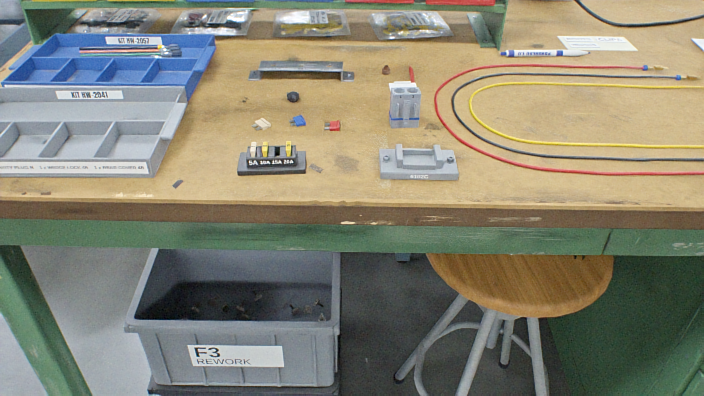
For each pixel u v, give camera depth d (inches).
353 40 36.72
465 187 24.48
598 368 49.40
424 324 62.36
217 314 51.73
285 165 25.00
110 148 26.11
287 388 46.03
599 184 24.79
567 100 30.81
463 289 35.23
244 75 32.59
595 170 25.62
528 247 26.94
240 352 42.78
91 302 64.02
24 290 30.06
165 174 24.94
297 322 41.07
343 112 29.38
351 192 24.09
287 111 29.39
